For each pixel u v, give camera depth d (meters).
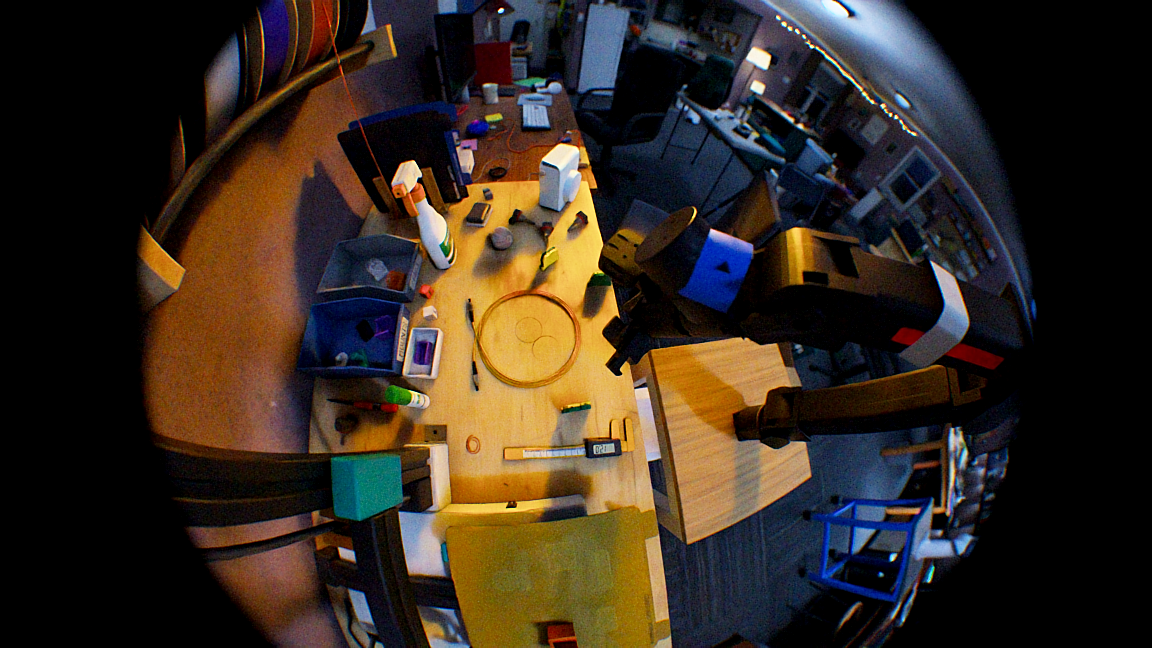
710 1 2.158
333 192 0.376
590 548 0.221
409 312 0.411
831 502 0.986
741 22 1.918
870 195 2.666
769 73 2.407
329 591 0.150
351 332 0.375
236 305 0.163
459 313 0.431
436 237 0.391
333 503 0.097
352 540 0.097
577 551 0.218
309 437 0.287
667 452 0.358
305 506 0.075
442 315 0.424
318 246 0.354
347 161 0.401
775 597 0.704
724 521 0.293
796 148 2.044
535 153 0.790
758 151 1.278
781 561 0.823
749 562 0.835
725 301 0.151
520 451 0.343
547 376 0.405
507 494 0.316
